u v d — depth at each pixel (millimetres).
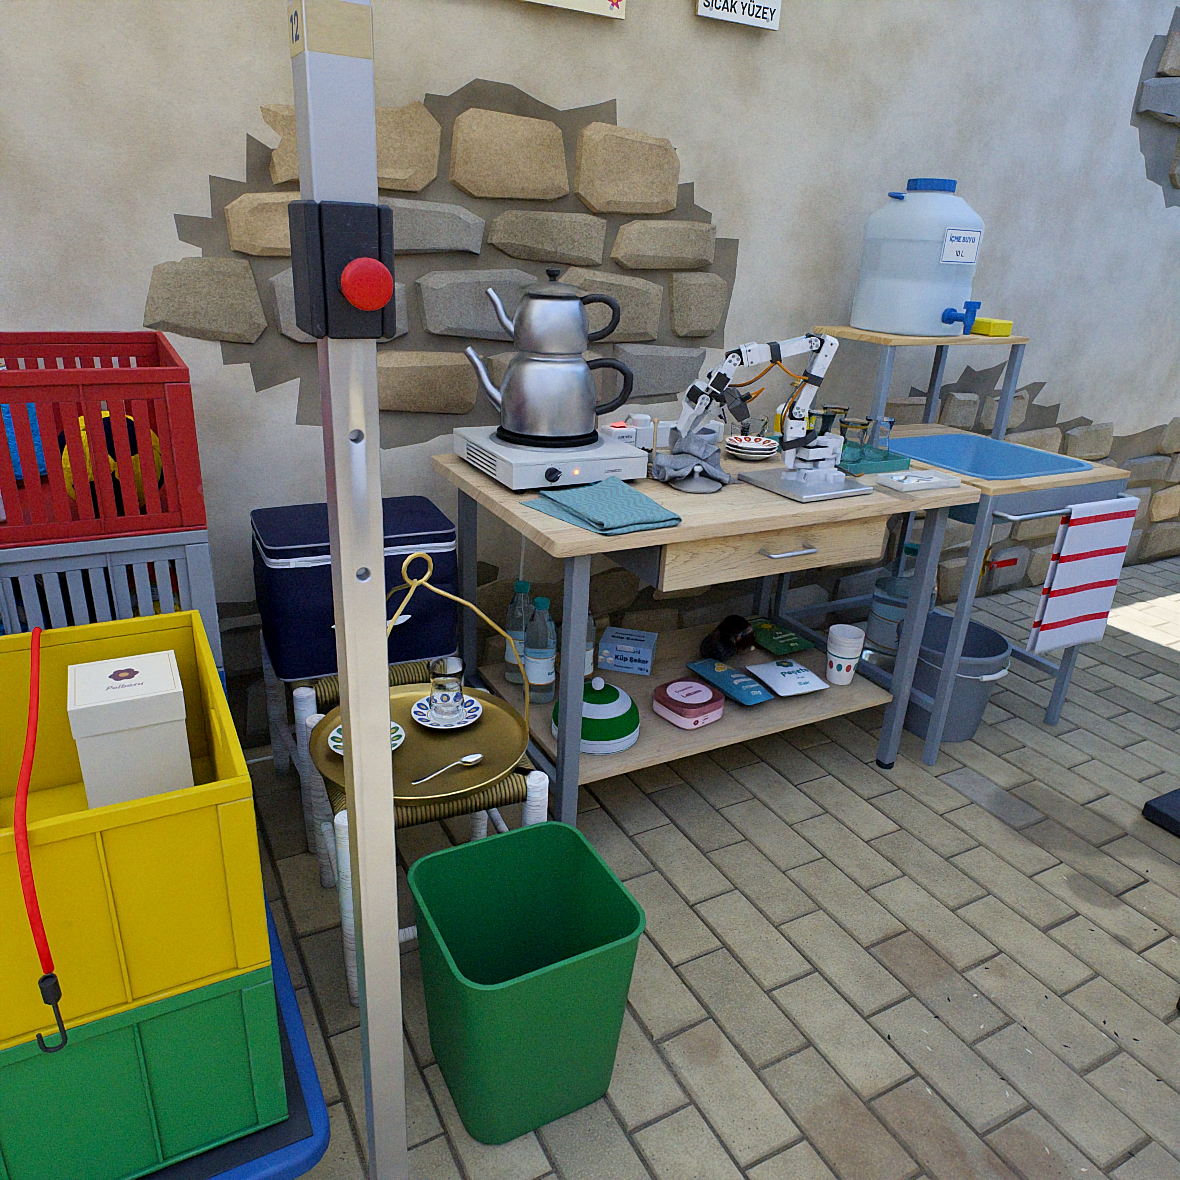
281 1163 881
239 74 1390
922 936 1420
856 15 1872
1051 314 2507
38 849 694
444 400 1739
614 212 1782
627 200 1770
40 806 1028
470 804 1186
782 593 2242
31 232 1342
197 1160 877
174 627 1062
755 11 1734
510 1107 1031
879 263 1891
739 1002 1276
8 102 1276
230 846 768
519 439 1513
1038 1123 1121
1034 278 2426
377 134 1510
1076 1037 1249
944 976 1342
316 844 1422
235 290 1491
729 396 1492
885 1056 1203
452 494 1828
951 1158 1072
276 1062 878
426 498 1627
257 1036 855
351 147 523
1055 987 1332
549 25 1579
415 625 1504
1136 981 1353
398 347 1677
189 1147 870
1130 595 2941
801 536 1504
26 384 1004
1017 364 2037
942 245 1812
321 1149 907
